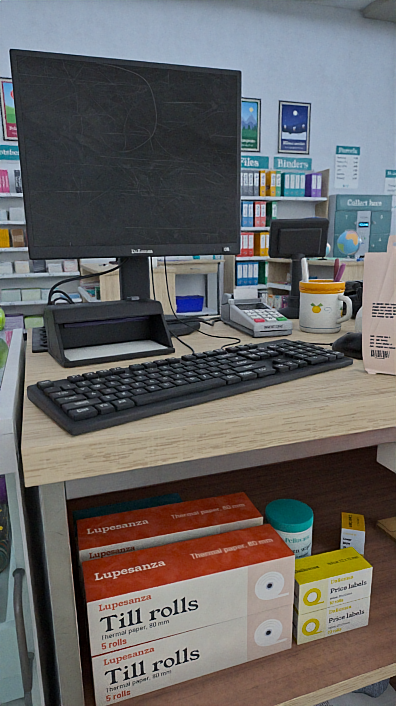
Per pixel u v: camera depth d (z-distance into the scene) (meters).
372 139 7.030
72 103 0.850
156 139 0.907
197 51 5.983
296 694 0.660
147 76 0.878
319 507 1.119
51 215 0.880
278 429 0.531
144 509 0.817
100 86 0.858
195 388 0.559
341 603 0.748
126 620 0.631
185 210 0.953
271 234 1.132
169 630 0.655
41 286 5.953
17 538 0.592
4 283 5.809
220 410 0.536
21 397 0.746
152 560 0.686
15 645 0.675
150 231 0.941
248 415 0.519
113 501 1.160
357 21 6.565
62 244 0.897
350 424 0.562
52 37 5.448
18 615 0.543
